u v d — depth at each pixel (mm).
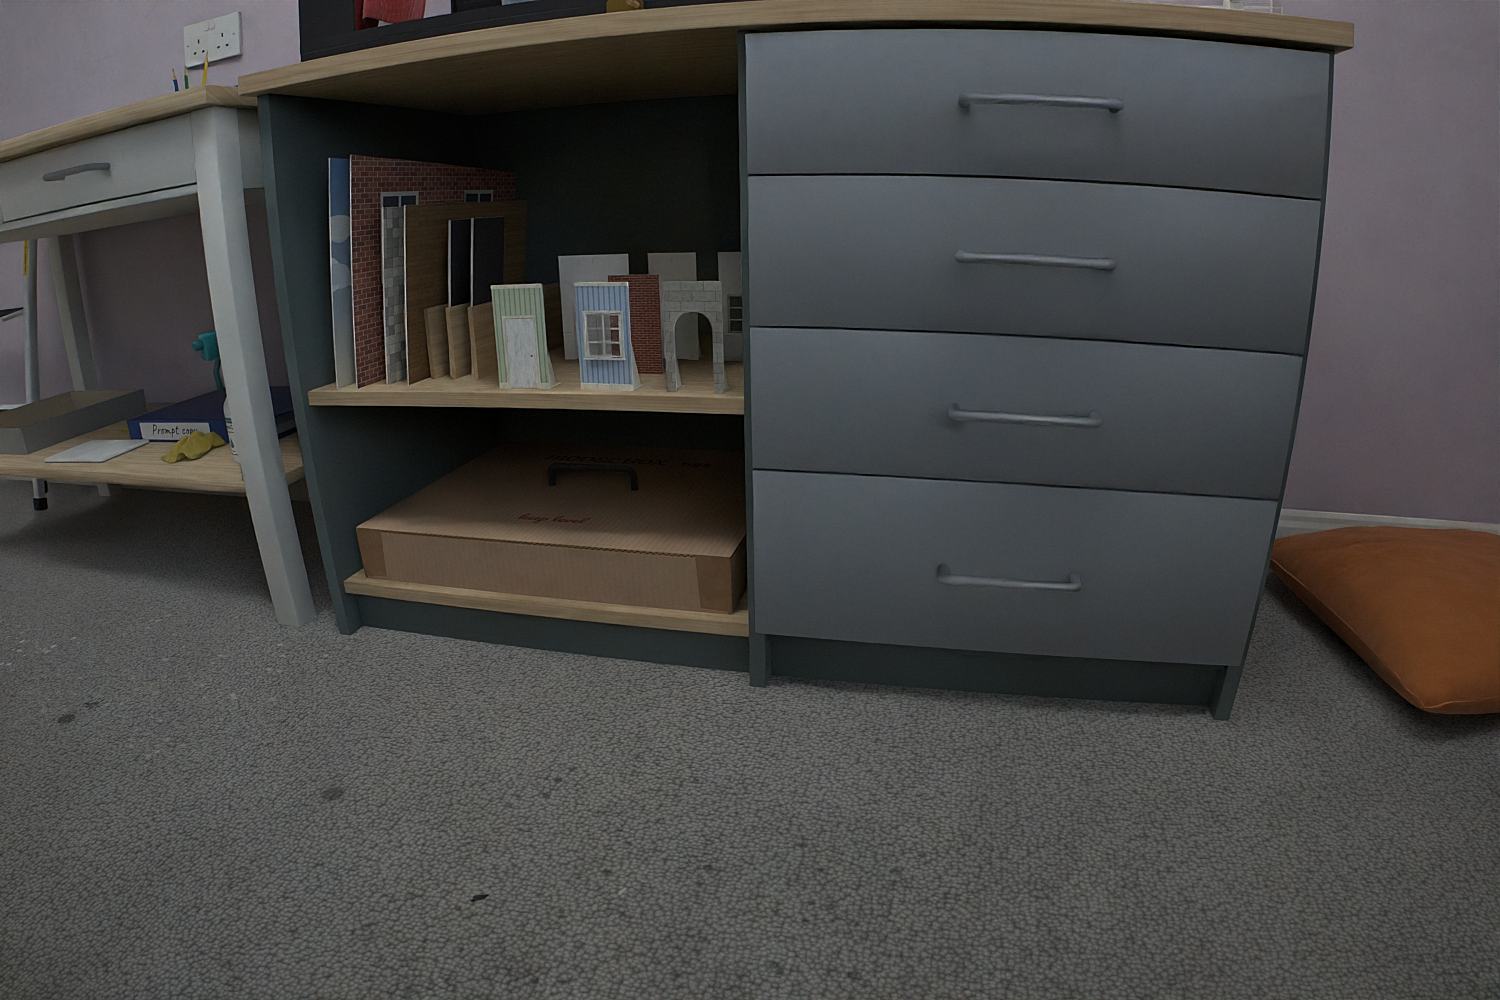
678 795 791
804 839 731
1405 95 979
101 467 1132
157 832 695
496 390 929
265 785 778
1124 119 669
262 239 1437
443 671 1005
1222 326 715
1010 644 874
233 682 963
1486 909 564
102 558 1333
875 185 736
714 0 768
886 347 789
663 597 989
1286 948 566
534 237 1303
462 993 559
